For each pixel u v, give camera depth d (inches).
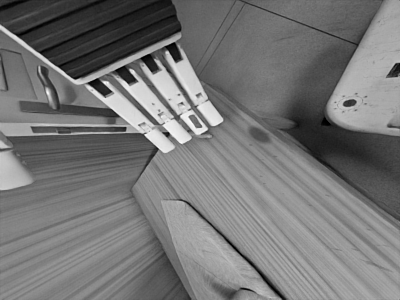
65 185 17.27
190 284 13.93
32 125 9.23
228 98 6.85
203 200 9.66
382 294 4.58
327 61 26.36
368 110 15.37
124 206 18.75
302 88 29.74
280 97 32.80
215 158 8.02
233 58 37.96
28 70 13.01
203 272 11.27
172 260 16.03
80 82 3.00
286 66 30.67
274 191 6.17
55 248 13.17
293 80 30.43
